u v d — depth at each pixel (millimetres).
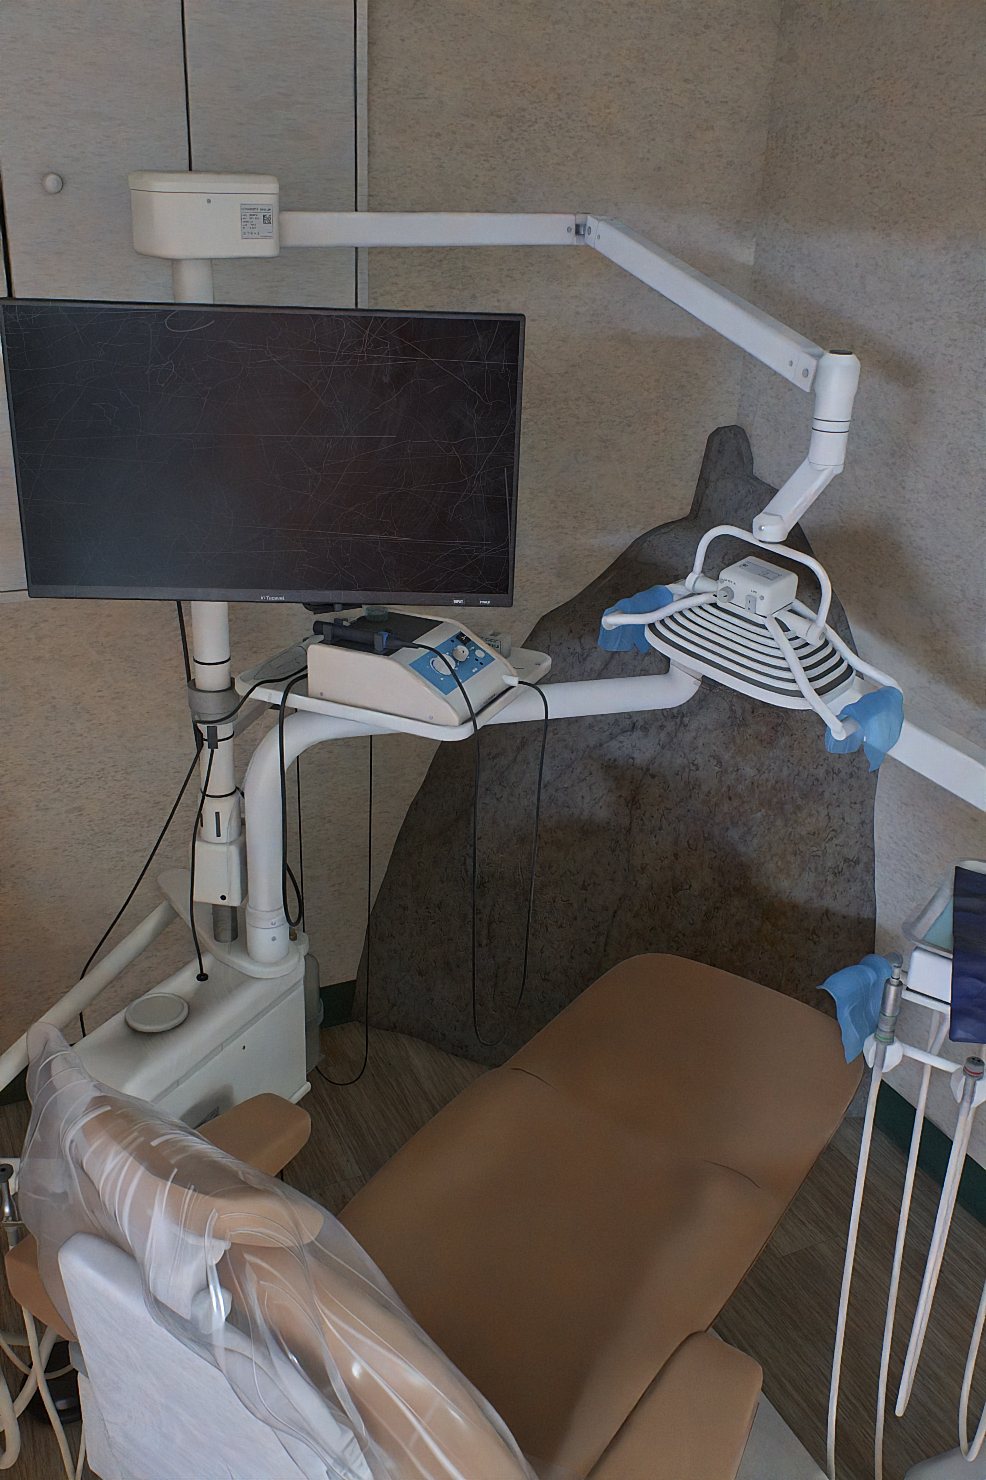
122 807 2616
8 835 2538
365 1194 1808
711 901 2677
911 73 2297
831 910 2675
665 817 2675
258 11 2141
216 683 1805
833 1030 2121
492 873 2788
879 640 2573
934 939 1583
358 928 2970
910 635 2494
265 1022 1947
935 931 1600
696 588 1621
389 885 2938
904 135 2332
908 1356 1707
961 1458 1911
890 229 2394
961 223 2244
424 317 1560
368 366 1579
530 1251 1733
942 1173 2620
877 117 2384
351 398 1593
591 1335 1616
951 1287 2378
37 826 2556
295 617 2621
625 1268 1706
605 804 2690
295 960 1946
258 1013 1922
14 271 2116
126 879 2679
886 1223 2517
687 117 2577
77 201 2123
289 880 2845
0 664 2409
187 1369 1175
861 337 2501
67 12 2020
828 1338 2265
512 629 2846
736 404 2874
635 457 2815
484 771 2806
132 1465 1511
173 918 2137
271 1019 1959
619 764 2693
